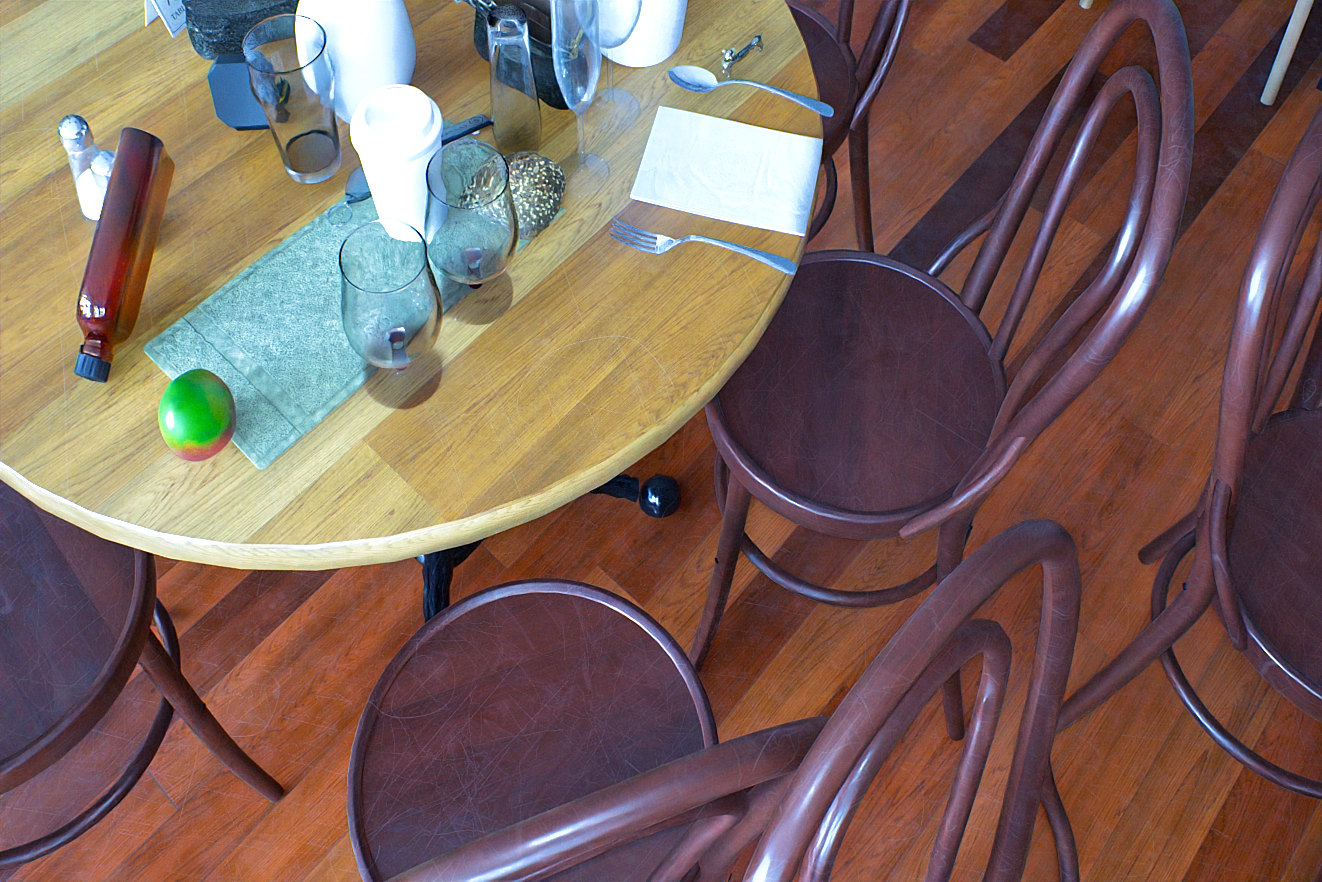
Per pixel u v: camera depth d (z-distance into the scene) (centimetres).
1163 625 149.8
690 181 134.1
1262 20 275.0
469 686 133.9
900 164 248.2
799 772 79.6
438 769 128.7
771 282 126.3
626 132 139.1
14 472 112.9
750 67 145.6
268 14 142.3
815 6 277.3
